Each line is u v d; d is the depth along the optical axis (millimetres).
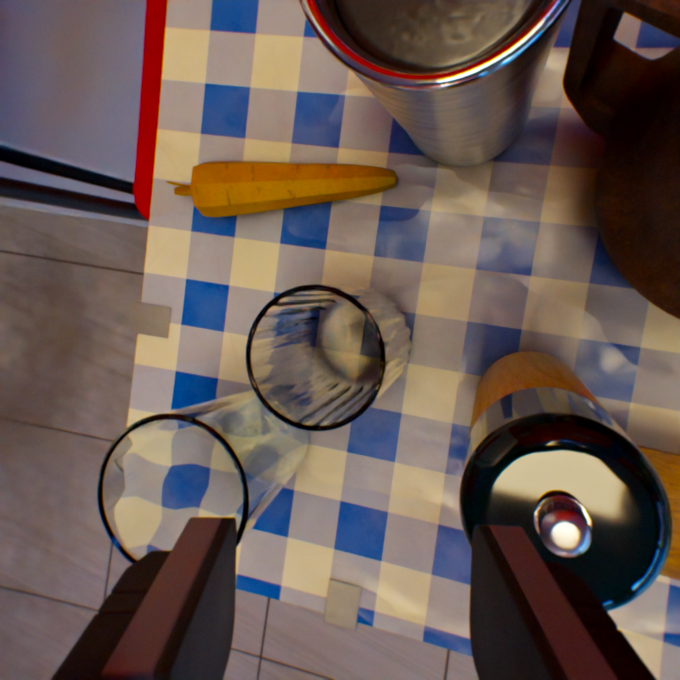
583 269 339
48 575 1318
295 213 377
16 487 1326
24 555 1329
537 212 343
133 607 81
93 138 874
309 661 1190
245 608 1216
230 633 100
